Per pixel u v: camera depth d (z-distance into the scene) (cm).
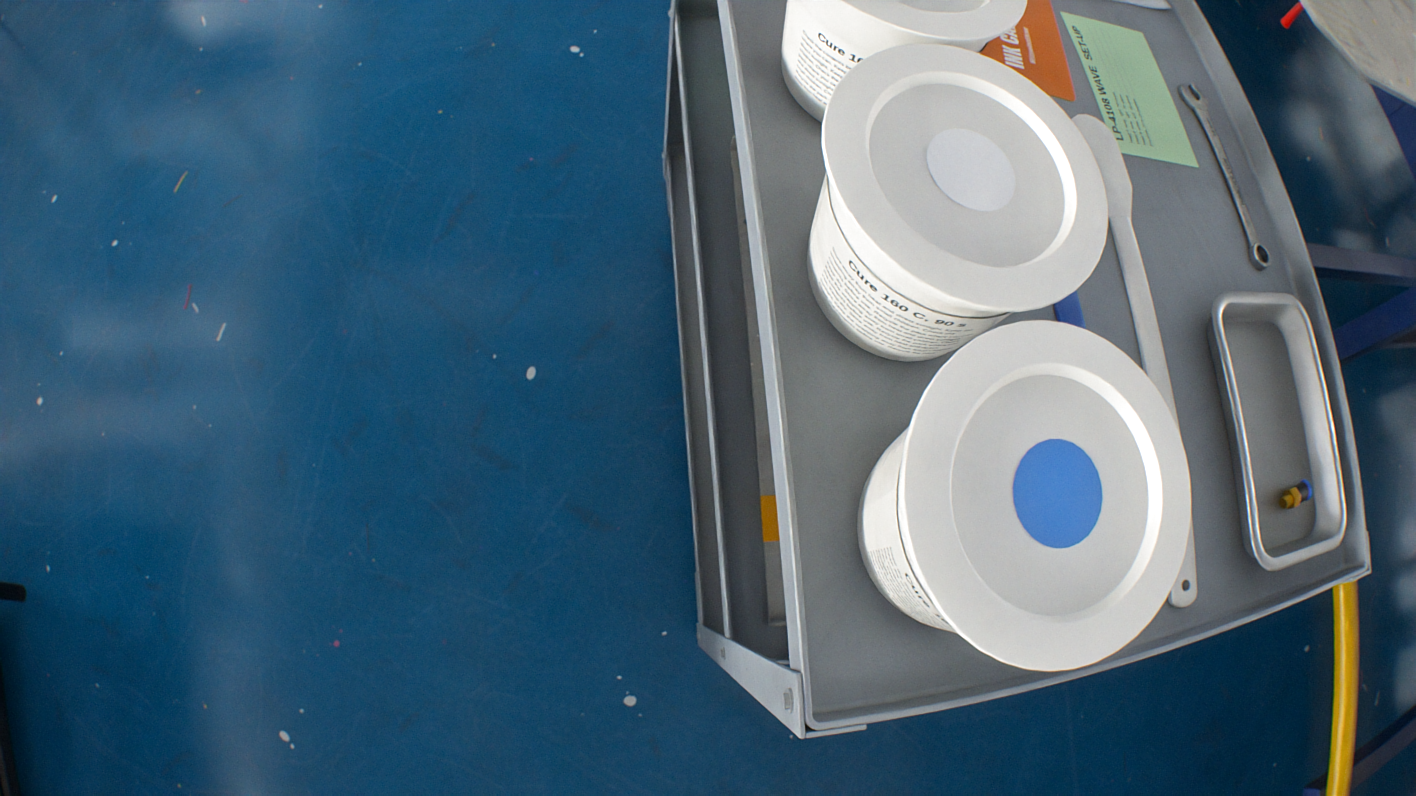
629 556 121.8
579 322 132.1
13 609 106.9
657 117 144.8
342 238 134.3
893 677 36.9
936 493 26.8
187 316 128.2
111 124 140.7
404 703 112.4
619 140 142.8
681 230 119.3
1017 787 113.2
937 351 38.9
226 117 141.5
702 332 75.7
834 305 39.3
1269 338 44.1
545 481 124.3
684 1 87.1
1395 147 174.0
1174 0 53.6
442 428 125.6
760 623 70.0
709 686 116.7
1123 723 116.8
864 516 36.6
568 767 111.5
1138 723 116.8
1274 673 119.7
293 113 142.1
